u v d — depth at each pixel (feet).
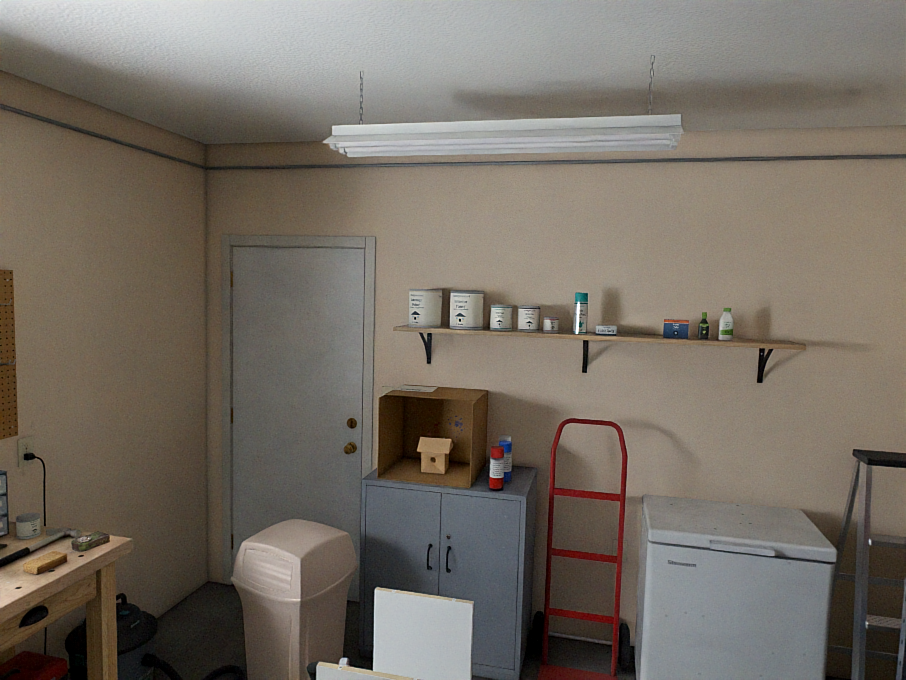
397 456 11.001
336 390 11.724
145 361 10.662
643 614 8.927
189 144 11.505
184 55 7.219
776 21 5.878
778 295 9.852
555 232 10.573
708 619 8.635
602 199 10.356
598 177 10.344
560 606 11.048
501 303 10.878
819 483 9.922
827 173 9.563
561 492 9.901
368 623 10.189
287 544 8.702
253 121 10.149
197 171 11.764
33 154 8.414
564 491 9.889
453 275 11.037
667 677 8.826
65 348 9.062
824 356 9.766
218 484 12.471
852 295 9.612
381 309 11.396
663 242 10.187
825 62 6.878
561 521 10.927
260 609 8.751
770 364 9.955
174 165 11.137
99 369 9.694
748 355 10.020
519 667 9.651
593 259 10.463
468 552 9.700
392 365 11.429
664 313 10.267
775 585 8.400
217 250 12.077
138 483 10.636
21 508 8.489
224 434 12.307
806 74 7.270
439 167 10.947
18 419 8.382
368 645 10.228
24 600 6.261
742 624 8.536
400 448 11.147
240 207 11.894
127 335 10.230
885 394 9.611
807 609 8.330
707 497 10.332
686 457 10.360
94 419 9.644
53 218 8.763
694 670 8.732
